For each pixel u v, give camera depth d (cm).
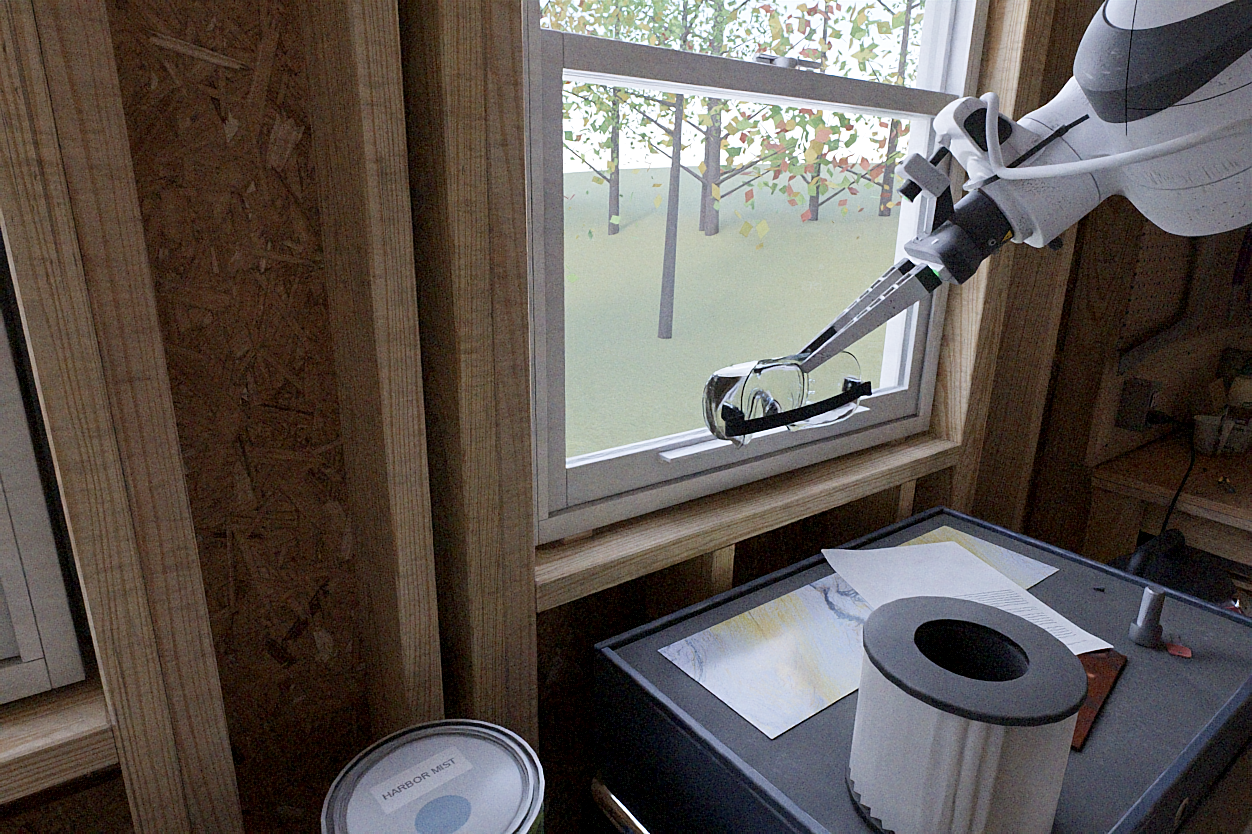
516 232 67.5
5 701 57.5
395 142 59.4
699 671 78.4
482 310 67.4
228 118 64.1
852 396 58.9
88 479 52.6
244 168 65.8
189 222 64.3
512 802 58.4
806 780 64.2
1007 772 52.6
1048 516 181.0
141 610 56.7
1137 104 43.0
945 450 123.4
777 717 71.7
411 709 73.3
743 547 120.3
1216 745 70.5
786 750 67.7
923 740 54.7
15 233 47.0
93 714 58.3
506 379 70.6
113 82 48.1
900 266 62.8
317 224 70.4
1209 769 71.4
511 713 81.2
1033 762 53.1
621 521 93.9
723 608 90.6
